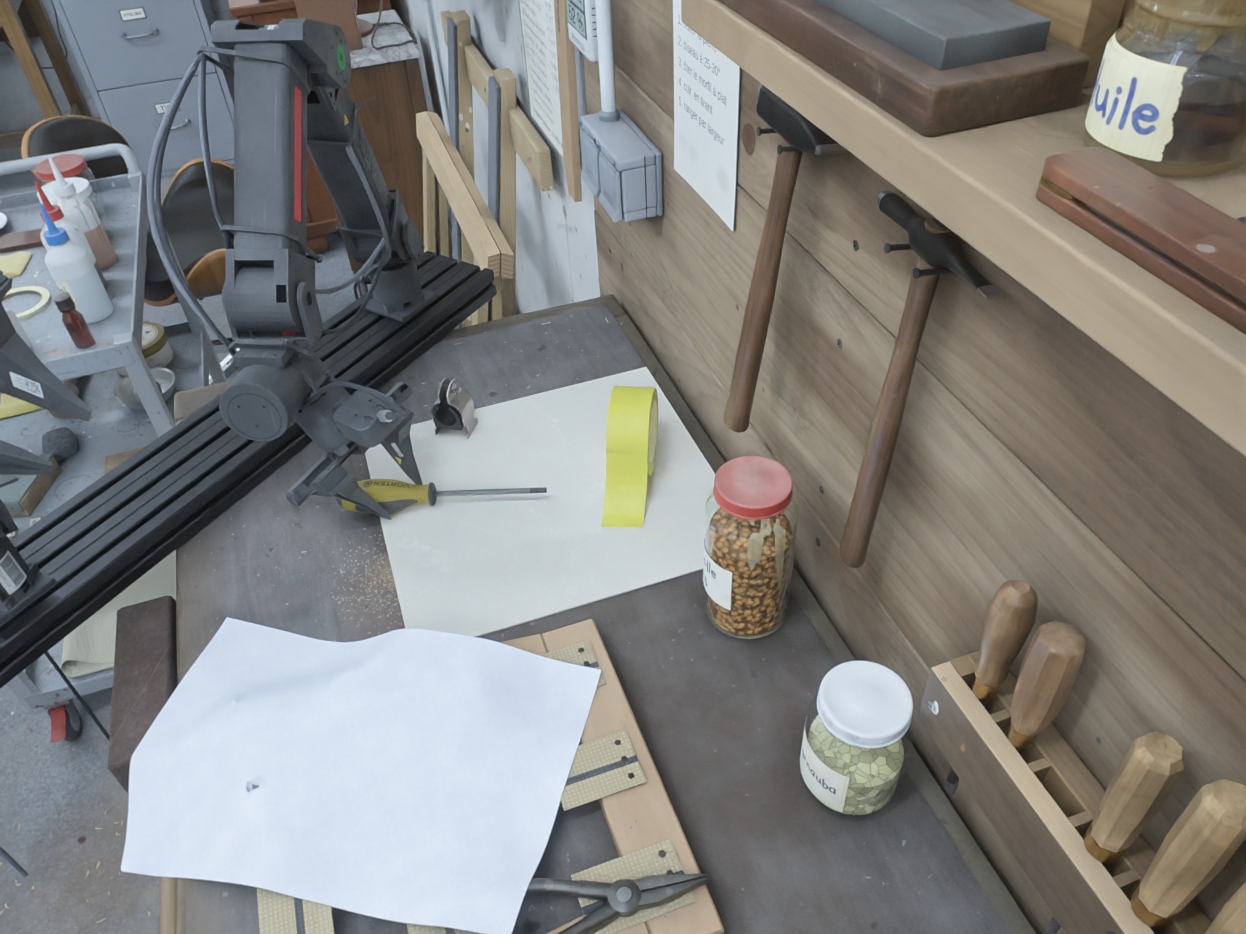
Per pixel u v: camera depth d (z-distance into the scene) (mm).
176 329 2082
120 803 1762
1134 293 294
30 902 1632
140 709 858
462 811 742
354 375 1147
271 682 853
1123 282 298
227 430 1088
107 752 1844
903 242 633
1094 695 565
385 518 1001
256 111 856
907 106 386
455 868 705
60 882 1656
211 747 804
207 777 787
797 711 822
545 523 1000
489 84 1678
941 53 377
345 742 768
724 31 518
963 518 650
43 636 900
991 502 614
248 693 836
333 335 1213
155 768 817
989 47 382
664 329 1185
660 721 821
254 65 856
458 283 1298
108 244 1632
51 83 3972
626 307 1327
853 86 419
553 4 1299
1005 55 387
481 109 2137
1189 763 504
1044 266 328
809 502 895
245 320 866
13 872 1673
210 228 2461
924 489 690
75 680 1829
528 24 1459
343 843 724
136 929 1590
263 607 936
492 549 976
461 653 831
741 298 924
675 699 836
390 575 960
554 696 815
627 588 929
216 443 1063
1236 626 451
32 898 1637
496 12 1686
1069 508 547
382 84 2527
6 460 532
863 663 723
